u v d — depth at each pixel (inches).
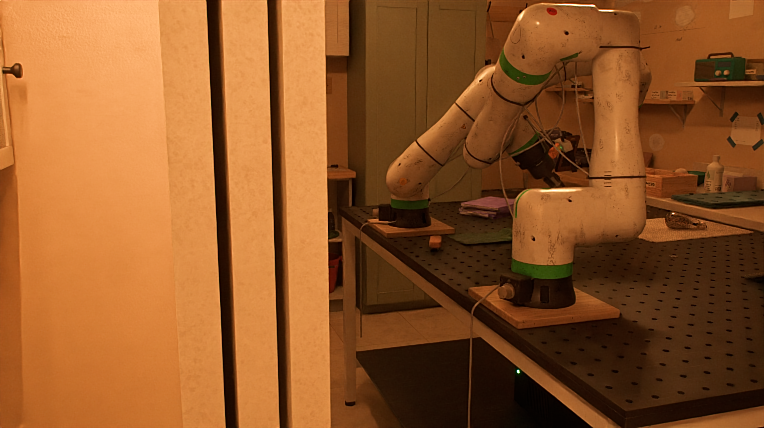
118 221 45.92
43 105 43.22
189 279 16.35
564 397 46.89
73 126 43.99
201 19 15.39
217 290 16.62
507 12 174.28
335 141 166.59
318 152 16.81
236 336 16.98
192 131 15.76
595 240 56.94
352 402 114.52
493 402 96.10
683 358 47.50
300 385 17.77
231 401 20.10
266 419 17.63
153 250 46.99
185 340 16.58
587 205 55.94
